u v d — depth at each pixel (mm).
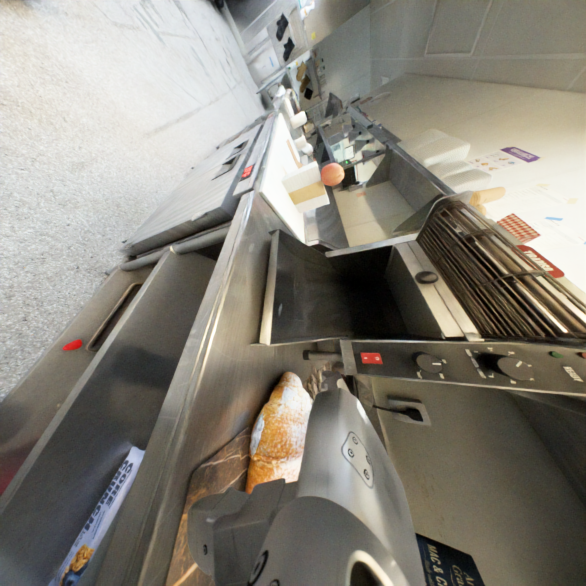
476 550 383
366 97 2627
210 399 137
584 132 830
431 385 561
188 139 1318
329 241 637
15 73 596
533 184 792
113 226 739
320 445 85
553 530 362
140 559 85
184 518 102
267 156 501
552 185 754
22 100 595
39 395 404
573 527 355
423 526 427
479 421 481
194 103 1511
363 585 51
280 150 640
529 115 1039
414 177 885
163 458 110
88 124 752
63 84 709
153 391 355
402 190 1078
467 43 1510
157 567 88
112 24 985
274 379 224
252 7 2903
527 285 162
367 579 51
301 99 4079
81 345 468
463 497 426
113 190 774
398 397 573
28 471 218
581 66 944
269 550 51
